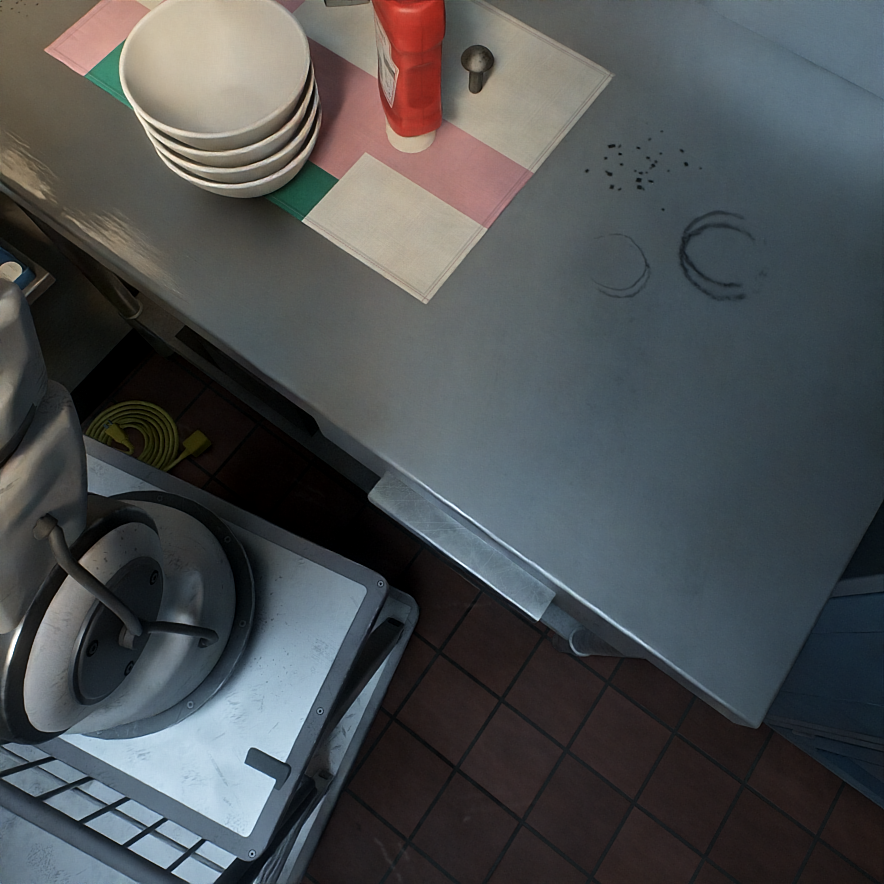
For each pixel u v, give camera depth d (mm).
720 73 678
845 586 584
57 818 442
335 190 633
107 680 336
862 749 973
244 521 539
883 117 662
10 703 289
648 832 1239
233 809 477
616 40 690
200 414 1476
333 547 1391
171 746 489
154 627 363
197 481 1431
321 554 531
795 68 680
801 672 860
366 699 1162
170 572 406
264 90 580
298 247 616
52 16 695
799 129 658
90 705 330
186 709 462
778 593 526
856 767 1069
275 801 480
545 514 543
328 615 517
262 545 532
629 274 609
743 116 662
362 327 592
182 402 1484
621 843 1233
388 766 1269
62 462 279
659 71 678
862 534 540
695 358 585
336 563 529
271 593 521
